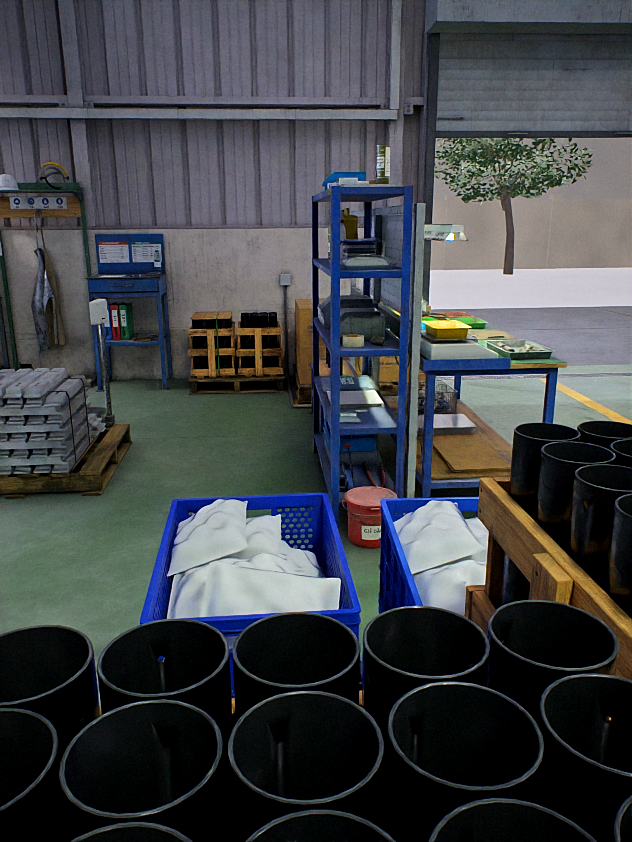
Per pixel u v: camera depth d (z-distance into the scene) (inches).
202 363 245.39
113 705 16.15
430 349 129.85
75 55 235.12
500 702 15.70
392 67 241.35
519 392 243.05
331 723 15.88
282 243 257.16
